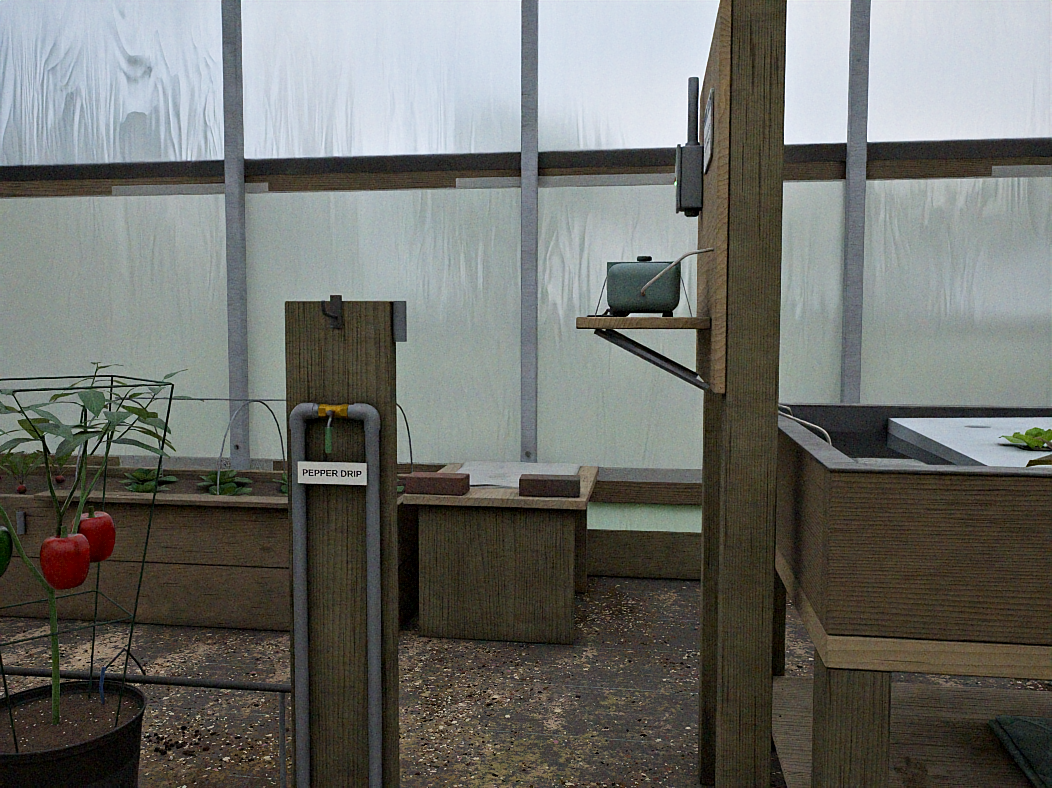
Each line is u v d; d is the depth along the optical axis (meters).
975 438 1.731
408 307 3.599
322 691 1.659
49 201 3.797
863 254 3.271
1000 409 2.028
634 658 2.689
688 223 3.415
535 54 3.395
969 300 3.286
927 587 1.156
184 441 3.777
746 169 1.347
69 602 3.023
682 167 1.752
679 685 2.488
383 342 1.598
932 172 3.276
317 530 1.640
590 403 3.515
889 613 1.166
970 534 1.144
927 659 1.162
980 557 1.144
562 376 3.525
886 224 3.312
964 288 3.286
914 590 1.159
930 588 1.156
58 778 1.494
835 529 1.169
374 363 1.603
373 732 1.621
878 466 1.172
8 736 1.566
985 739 1.777
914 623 1.162
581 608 3.162
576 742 2.147
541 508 2.746
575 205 3.473
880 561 1.163
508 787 1.938
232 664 2.636
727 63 1.341
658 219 3.430
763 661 1.392
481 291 3.549
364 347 1.604
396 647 1.658
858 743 1.182
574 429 3.532
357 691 1.649
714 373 1.377
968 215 3.268
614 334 1.864
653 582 3.483
